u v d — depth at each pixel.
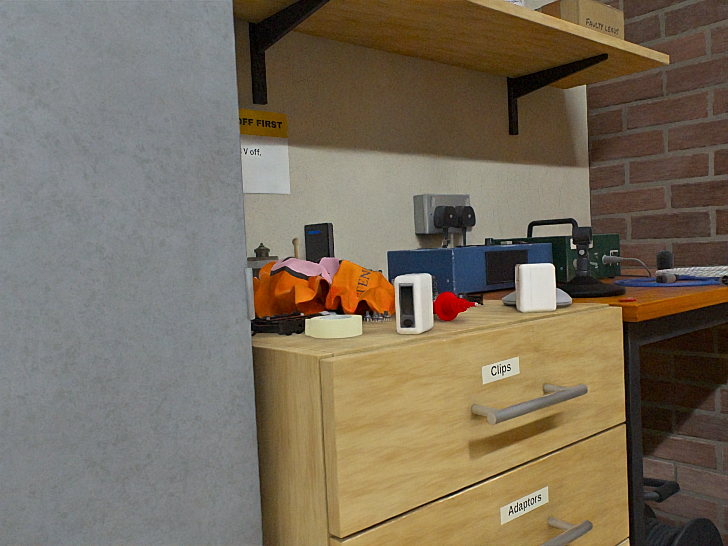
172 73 0.572
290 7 1.094
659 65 1.603
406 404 0.632
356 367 0.591
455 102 1.542
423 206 1.429
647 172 1.791
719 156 1.650
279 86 1.225
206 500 0.594
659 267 1.609
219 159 0.602
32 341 0.500
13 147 0.491
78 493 0.522
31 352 0.500
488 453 0.712
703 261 1.696
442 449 0.665
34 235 0.501
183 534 0.580
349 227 1.334
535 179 1.748
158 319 0.565
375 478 0.606
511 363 0.737
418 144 1.462
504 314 0.840
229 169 0.609
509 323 0.766
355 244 1.344
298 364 0.608
